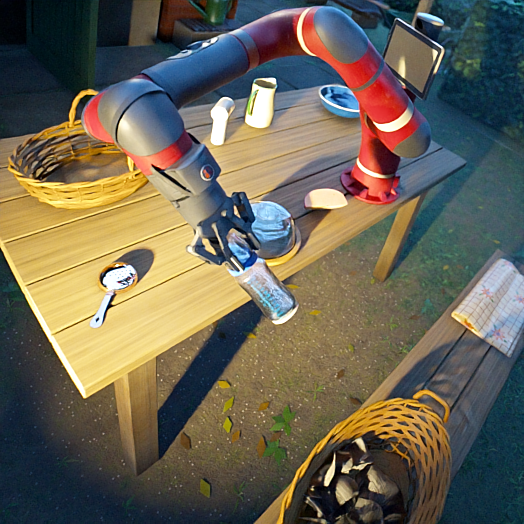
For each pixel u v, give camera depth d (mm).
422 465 847
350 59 825
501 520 1160
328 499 714
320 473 730
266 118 1464
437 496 735
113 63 2849
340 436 801
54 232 772
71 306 659
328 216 1186
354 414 818
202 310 769
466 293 1512
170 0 3341
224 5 3590
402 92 970
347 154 1535
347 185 1337
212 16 3566
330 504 710
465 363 1220
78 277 712
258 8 5513
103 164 993
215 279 847
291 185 1249
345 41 806
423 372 1143
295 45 822
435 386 1112
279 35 826
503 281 1608
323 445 739
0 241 701
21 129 1896
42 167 871
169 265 829
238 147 1318
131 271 755
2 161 865
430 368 1163
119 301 711
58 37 2299
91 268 741
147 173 530
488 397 1131
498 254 1801
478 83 4435
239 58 766
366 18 6457
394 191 1394
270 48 830
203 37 3440
